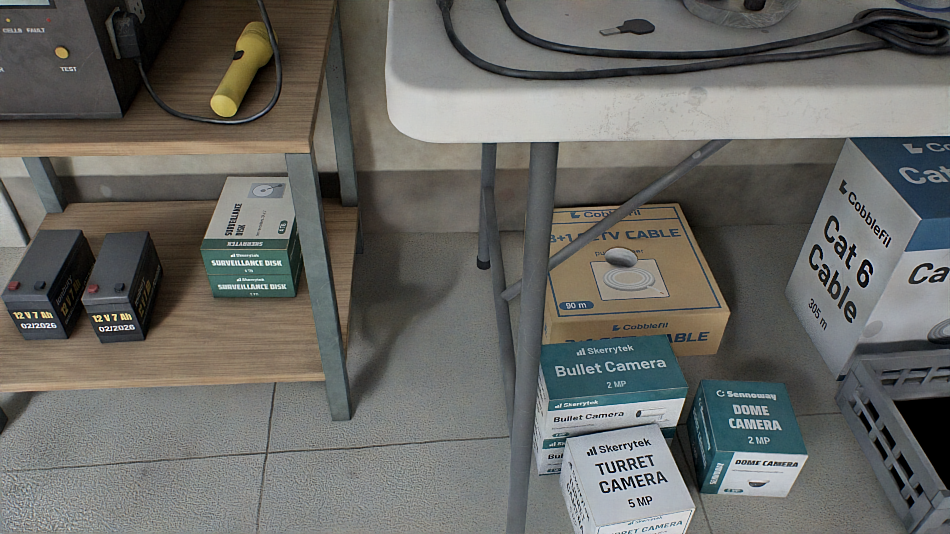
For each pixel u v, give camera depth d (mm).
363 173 1444
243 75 905
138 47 848
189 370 1122
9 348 1143
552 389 1031
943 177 1139
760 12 608
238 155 1398
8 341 1153
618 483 1010
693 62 548
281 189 1282
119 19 830
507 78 522
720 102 525
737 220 1589
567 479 1081
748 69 542
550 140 538
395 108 531
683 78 530
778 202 1564
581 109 521
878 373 1209
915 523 1060
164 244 1327
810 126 544
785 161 1495
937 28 594
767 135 547
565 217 1437
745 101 526
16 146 836
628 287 1300
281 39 1037
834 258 1273
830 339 1303
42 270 1134
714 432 1079
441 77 521
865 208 1181
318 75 966
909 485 1070
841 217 1245
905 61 559
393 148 1411
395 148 1412
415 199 1494
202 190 1444
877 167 1153
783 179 1525
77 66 821
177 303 1223
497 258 1187
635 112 526
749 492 1122
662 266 1342
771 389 1140
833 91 527
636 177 1496
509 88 513
